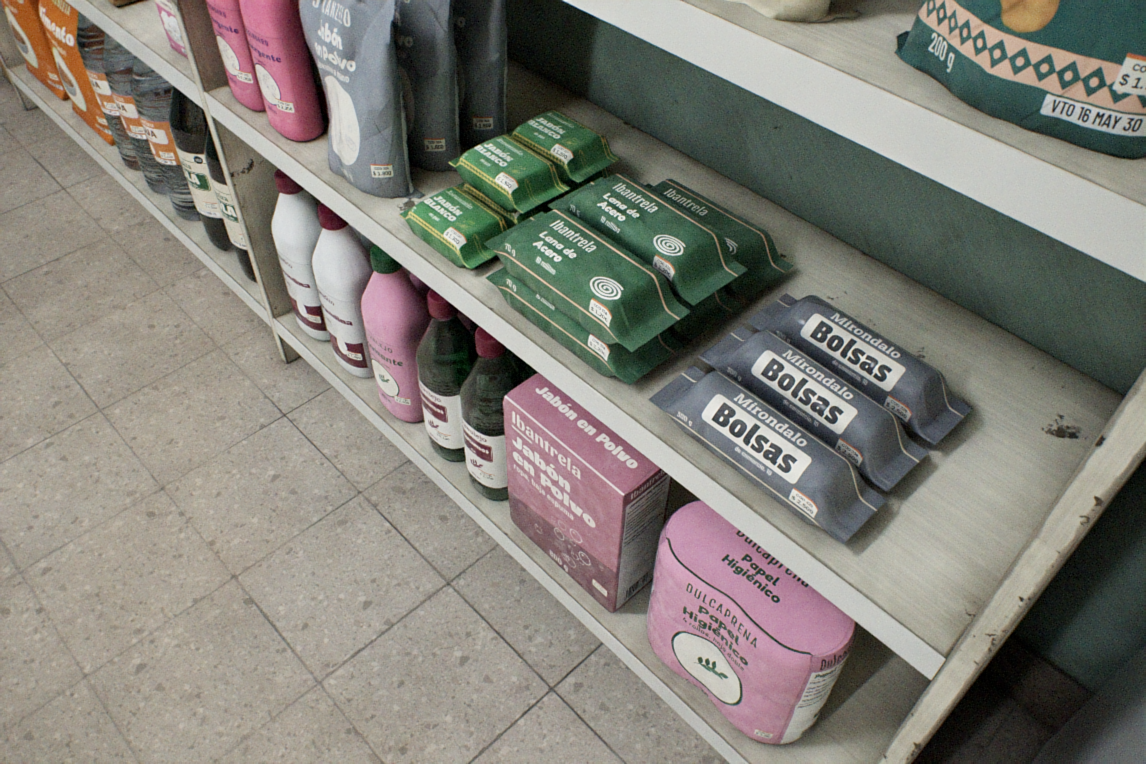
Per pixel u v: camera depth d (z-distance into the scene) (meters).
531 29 1.139
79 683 1.103
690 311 0.779
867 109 0.452
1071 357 0.821
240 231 1.368
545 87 1.144
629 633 1.050
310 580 1.204
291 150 1.040
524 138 0.958
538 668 1.125
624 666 1.129
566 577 1.099
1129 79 0.383
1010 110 0.420
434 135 0.978
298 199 1.214
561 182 0.929
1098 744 0.694
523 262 0.803
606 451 0.933
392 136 0.926
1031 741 1.073
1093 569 0.923
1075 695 1.024
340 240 1.164
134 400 1.415
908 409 0.740
